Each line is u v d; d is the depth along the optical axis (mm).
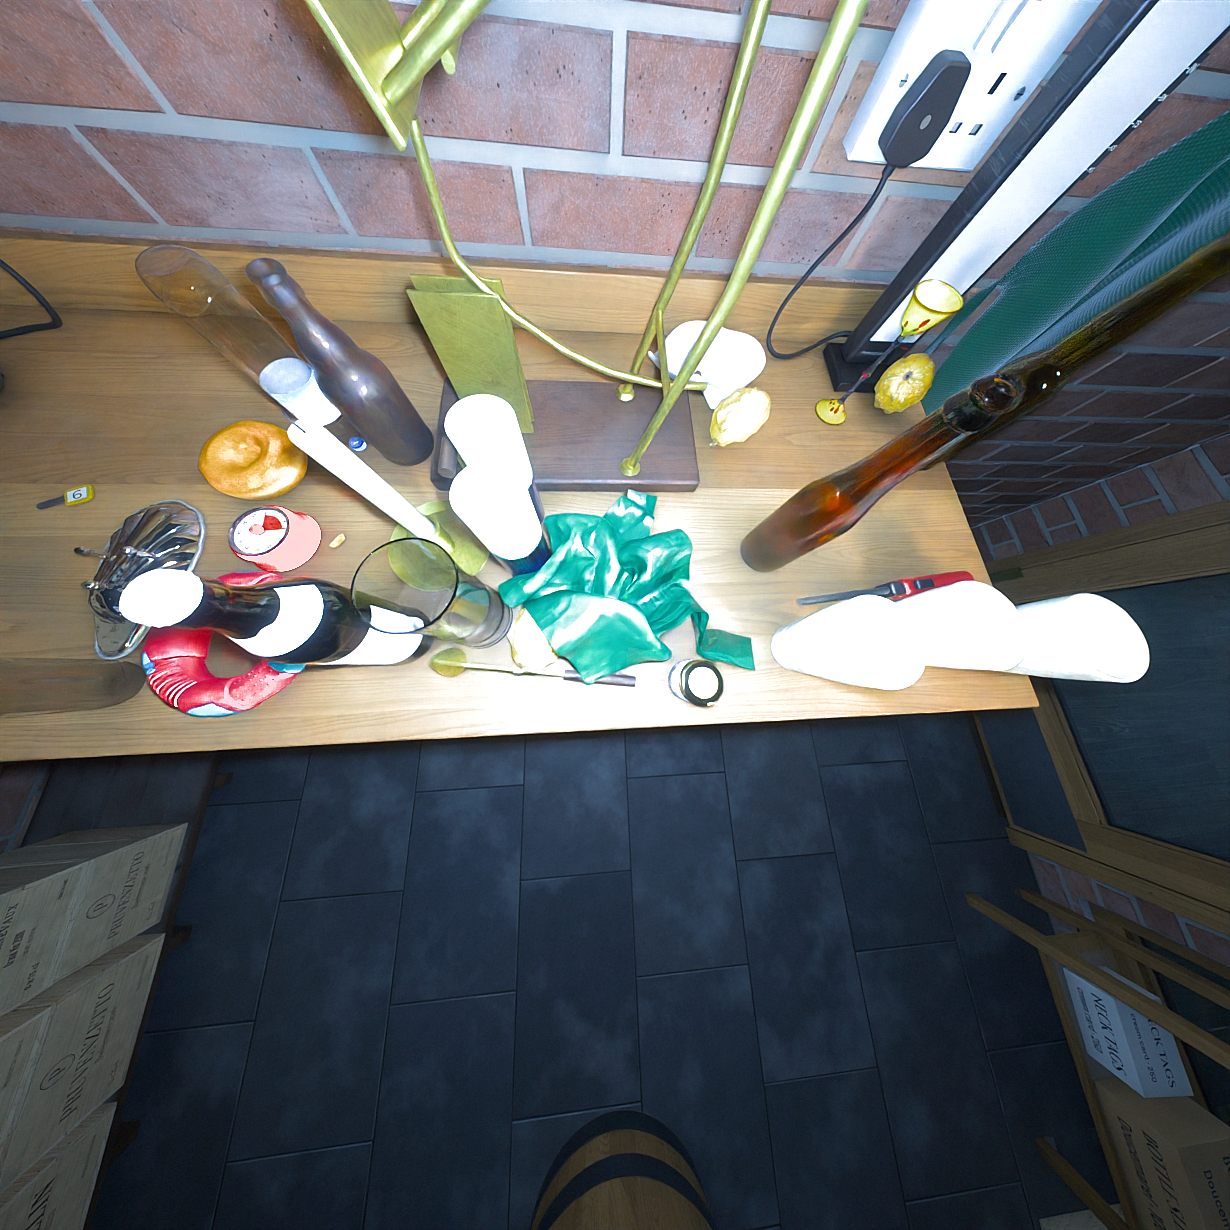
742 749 1147
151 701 286
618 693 316
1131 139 309
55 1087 672
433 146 300
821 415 434
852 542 384
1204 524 763
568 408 381
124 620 293
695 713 315
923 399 507
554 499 372
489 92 271
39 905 671
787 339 473
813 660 264
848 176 328
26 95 264
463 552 342
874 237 374
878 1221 840
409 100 154
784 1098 894
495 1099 854
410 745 1077
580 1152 799
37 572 310
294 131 289
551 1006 915
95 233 349
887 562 379
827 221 358
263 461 320
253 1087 829
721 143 204
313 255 360
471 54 254
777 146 305
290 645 178
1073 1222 854
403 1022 884
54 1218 668
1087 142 258
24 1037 637
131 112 276
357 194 326
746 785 1114
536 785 1069
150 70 256
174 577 133
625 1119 842
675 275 272
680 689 276
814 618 269
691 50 256
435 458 349
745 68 178
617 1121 838
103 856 760
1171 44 218
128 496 337
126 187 318
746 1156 857
